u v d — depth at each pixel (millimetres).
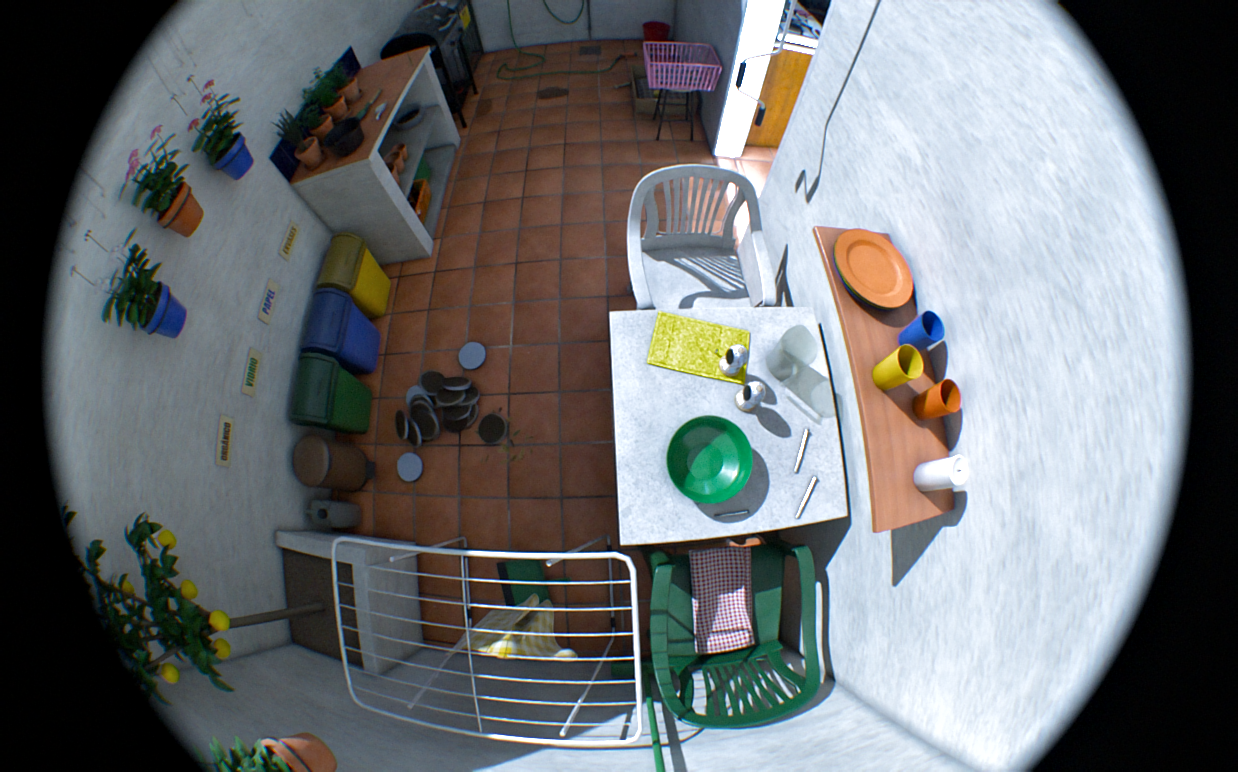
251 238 1179
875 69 705
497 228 2245
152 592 377
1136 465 179
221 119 712
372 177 1505
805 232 1336
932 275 708
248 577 1000
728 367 1162
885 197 834
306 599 1200
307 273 1621
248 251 1171
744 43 1589
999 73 333
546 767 686
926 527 722
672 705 870
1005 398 507
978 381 585
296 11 952
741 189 1405
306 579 1231
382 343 2019
